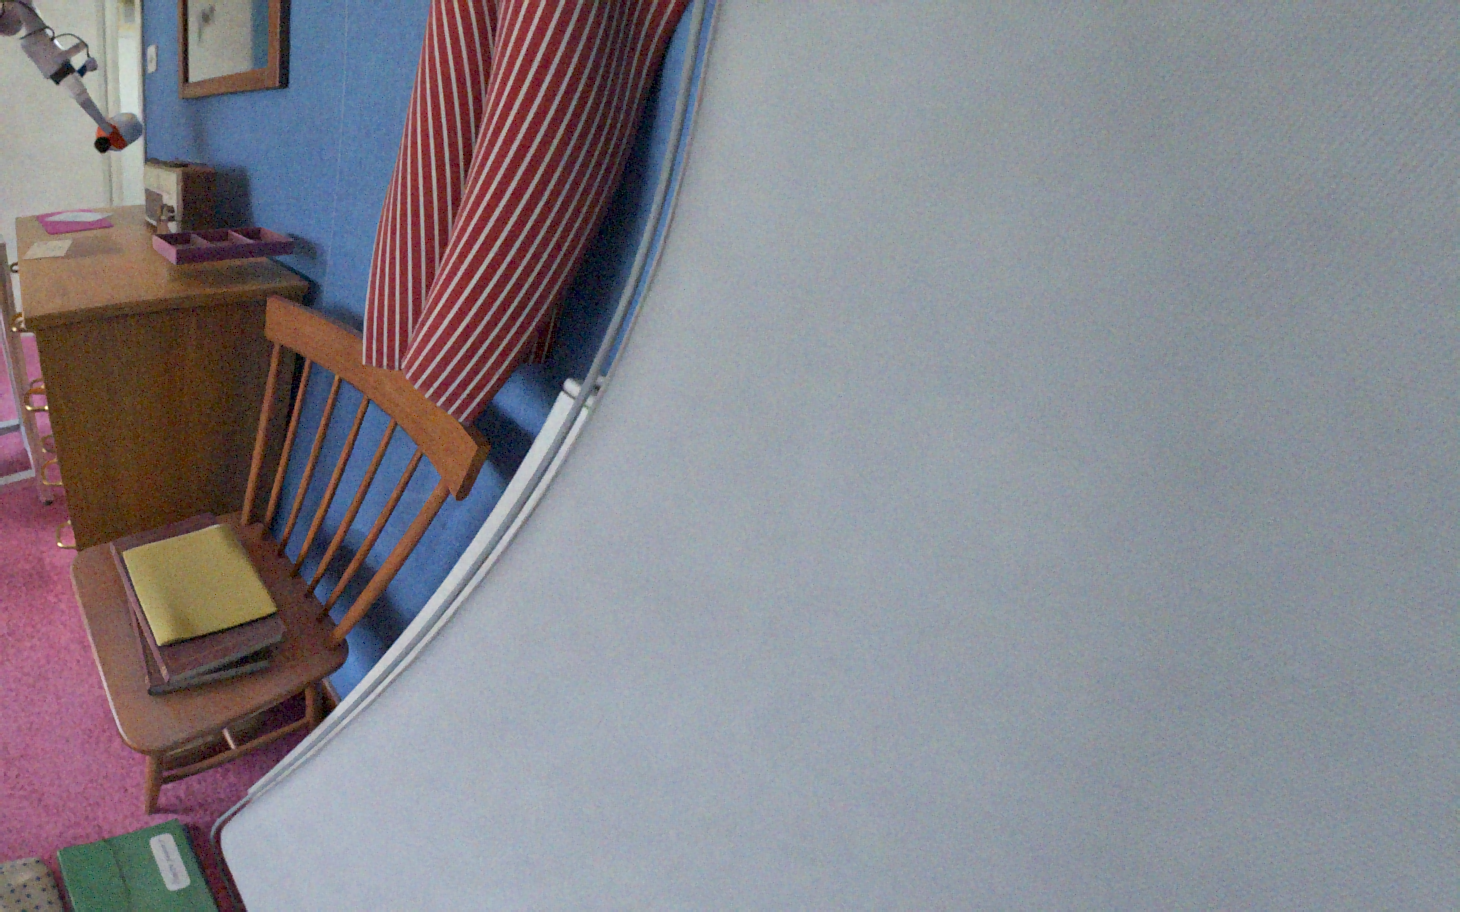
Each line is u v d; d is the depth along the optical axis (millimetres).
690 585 138
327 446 806
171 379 761
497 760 234
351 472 745
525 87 218
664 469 163
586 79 191
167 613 605
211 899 561
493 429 453
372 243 591
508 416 430
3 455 1734
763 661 89
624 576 179
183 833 676
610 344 197
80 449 780
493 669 256
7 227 2245
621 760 147
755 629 97
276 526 1067
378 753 347
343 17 495
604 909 110
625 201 251
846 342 66
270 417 740
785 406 97
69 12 1754
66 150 2135
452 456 412
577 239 252
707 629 124
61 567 1303
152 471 855
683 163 148
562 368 355
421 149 321
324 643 631
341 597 825
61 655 1068
